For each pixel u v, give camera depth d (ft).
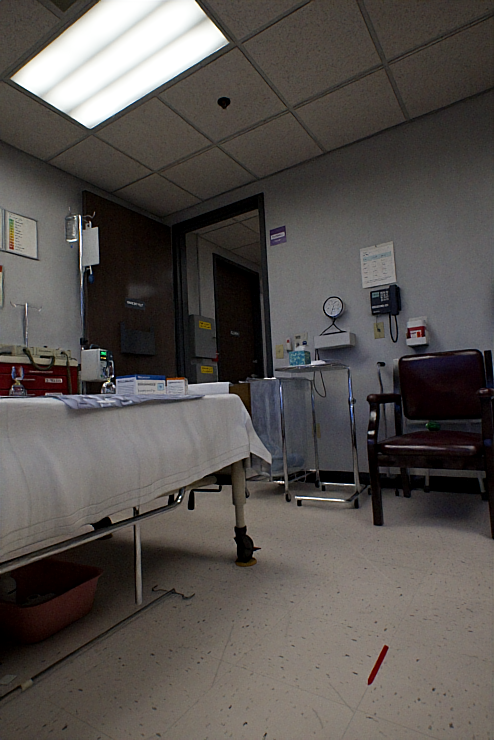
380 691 3.014
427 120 9.545
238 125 9.538
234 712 2.879
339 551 5.803
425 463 6.522
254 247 17.042
